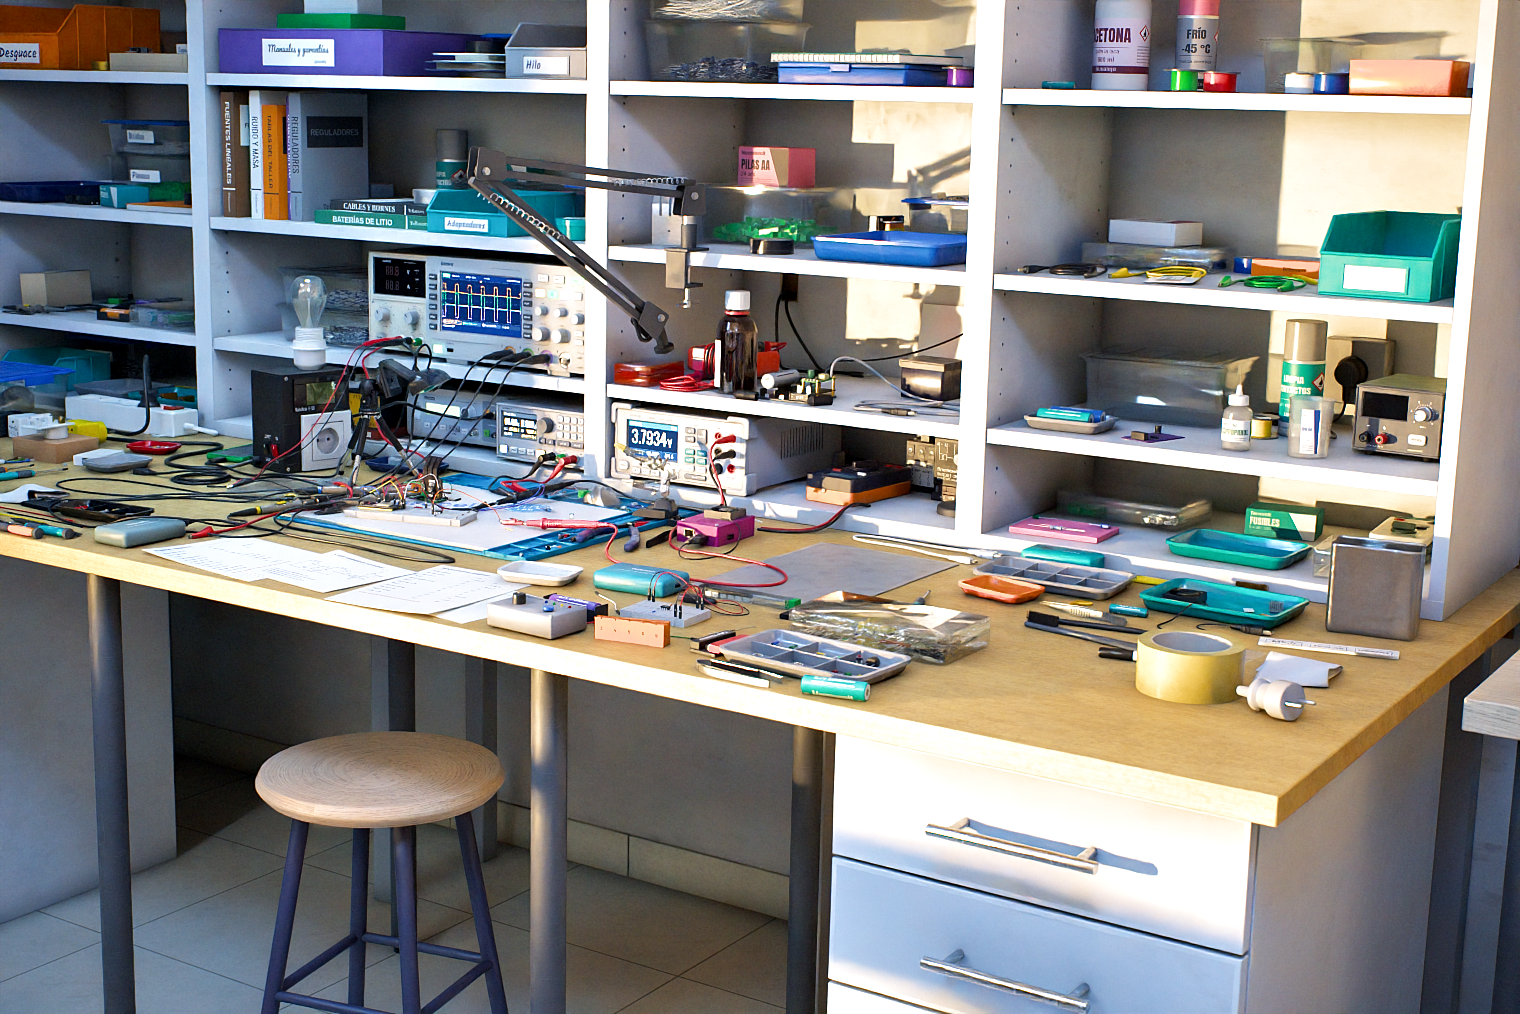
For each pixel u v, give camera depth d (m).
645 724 3.446
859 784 1.977
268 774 2.528
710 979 3.107
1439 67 2.258
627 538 2.648
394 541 2.598
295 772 2.537
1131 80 2.627
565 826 2.248
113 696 2.616
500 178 2.572
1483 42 2.201
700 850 3.422
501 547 2.552
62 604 3.273
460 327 3.069
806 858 2.725
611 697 3.477
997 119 2.522
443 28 3.428
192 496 2.830
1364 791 2.052
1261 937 1.821
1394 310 2.296
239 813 3.767
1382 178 2.625
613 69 2.839
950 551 2.616
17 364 3.506
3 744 3.210
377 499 2.782
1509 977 2.083
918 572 2.489
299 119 3.208
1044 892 1.884
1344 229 2.421
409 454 3.137
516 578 2.385
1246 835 1.767
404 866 2.476
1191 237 2.682
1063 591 2.390
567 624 2.160
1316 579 2.410
